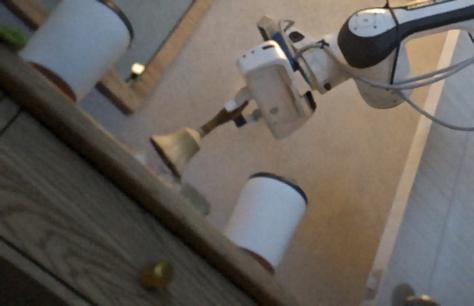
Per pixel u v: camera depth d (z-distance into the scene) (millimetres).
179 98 1319
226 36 1453
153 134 1254
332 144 1617
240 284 800
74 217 676
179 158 1098
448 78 1517
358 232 1604
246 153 1410
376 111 1780
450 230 1370
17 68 644
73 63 711
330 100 1653
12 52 644
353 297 1535
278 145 1484
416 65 1981
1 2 1105
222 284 785
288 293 820
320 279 1473
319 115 1609
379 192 1702
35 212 648
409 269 1235
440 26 1098
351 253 1568
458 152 1461
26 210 643
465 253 1378
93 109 1177
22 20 1123
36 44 709
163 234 745
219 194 1331
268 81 1142
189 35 1379
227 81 1422
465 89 1556
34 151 663
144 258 721
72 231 670
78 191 686
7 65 637
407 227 1265
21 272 632
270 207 870
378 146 1747
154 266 702
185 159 1110
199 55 1384
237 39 1475
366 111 1748
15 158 648
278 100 1180
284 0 1623
